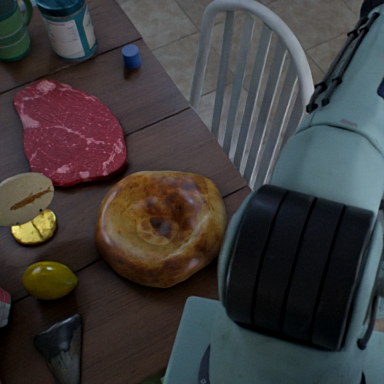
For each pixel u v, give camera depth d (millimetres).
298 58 1120
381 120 576
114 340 928
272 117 2170
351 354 533
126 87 1195
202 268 979
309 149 529
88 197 1060
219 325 551
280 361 508
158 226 1019
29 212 971
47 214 1031
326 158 521
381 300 793
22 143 1115
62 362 893
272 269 460
